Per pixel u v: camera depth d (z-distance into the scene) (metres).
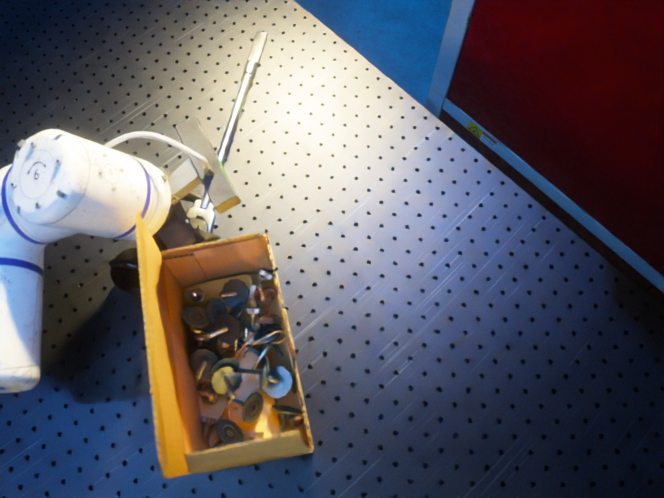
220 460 0.477
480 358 0.669
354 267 0.767
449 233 0.781
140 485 0.613
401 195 0.827
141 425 0.659
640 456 0.563
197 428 0.615
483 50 0.981
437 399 0.644
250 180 0.870
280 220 0.833
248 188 0.861
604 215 0.924
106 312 0.758
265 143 0.908
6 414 0.675
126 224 0.636
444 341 0.689
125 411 0.672
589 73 0.803
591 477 0.559
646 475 0.548
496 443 0.601
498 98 1.014
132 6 1.124
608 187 0.883
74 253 0.818
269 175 0.872
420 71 1.784
